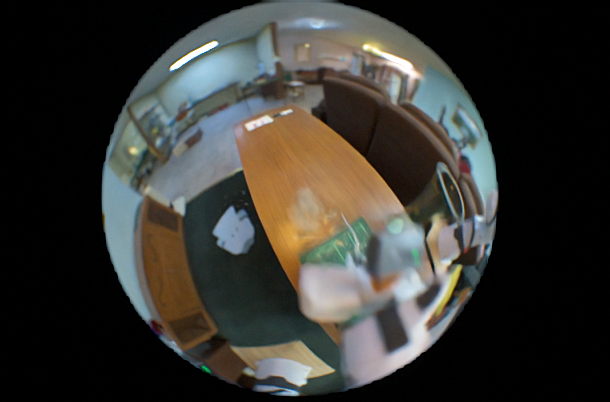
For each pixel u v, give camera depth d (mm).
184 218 1079
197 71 1073
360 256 190
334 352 397
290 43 1548
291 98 2461
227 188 1249
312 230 309
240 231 1016
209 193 1231
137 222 314
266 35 729
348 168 398
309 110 2034
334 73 2922
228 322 574
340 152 434
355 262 182
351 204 338
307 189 364
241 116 2119
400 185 589
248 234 1008
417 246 71
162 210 686
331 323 186
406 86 584
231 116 2213
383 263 74
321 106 970
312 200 347
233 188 1245
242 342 450
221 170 1383
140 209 374
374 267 79
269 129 521
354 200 343
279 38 1242
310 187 367
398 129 384
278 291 791
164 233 617
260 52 1453
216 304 662
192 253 894
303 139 472
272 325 618
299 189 365
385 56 1386
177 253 691
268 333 564
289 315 679
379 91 396
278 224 319
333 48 1926
